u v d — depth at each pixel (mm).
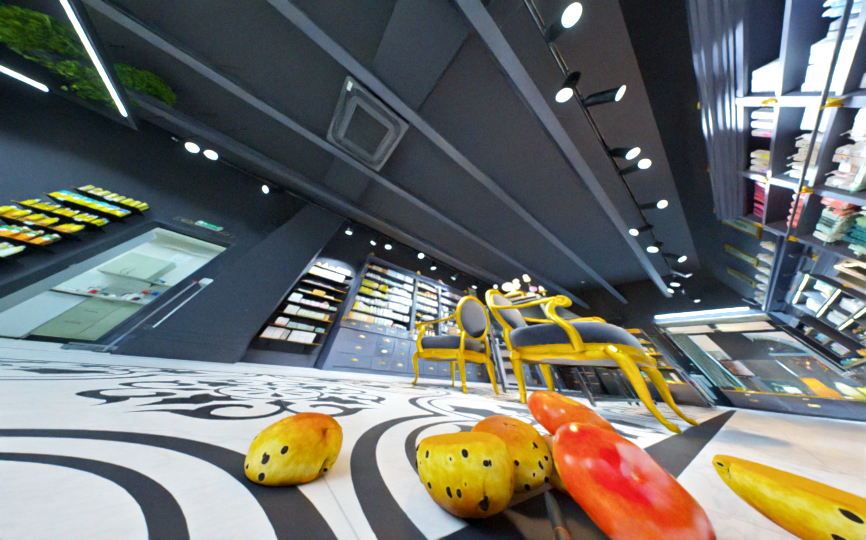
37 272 1919
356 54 2526
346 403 521
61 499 124
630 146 3187
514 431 210
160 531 109
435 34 1940
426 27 1906
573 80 1704
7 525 104
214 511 127
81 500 125
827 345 3532
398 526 130
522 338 1086
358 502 149
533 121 3001
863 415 3307
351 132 2614
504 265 6840
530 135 3175
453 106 2923
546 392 248
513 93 2730
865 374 2570
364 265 4208
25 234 1870
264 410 375
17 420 228
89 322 2786
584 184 3100
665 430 598
